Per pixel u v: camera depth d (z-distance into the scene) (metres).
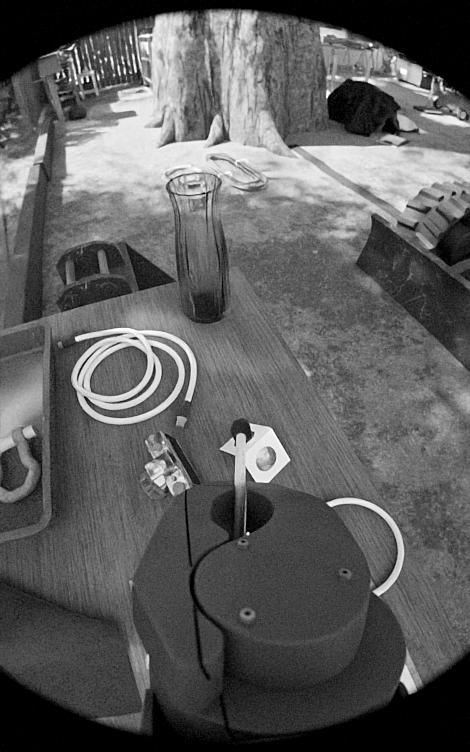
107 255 1.263
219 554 0.087
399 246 1.625
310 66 2.978
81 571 0.315
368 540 0.322
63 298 1.086
